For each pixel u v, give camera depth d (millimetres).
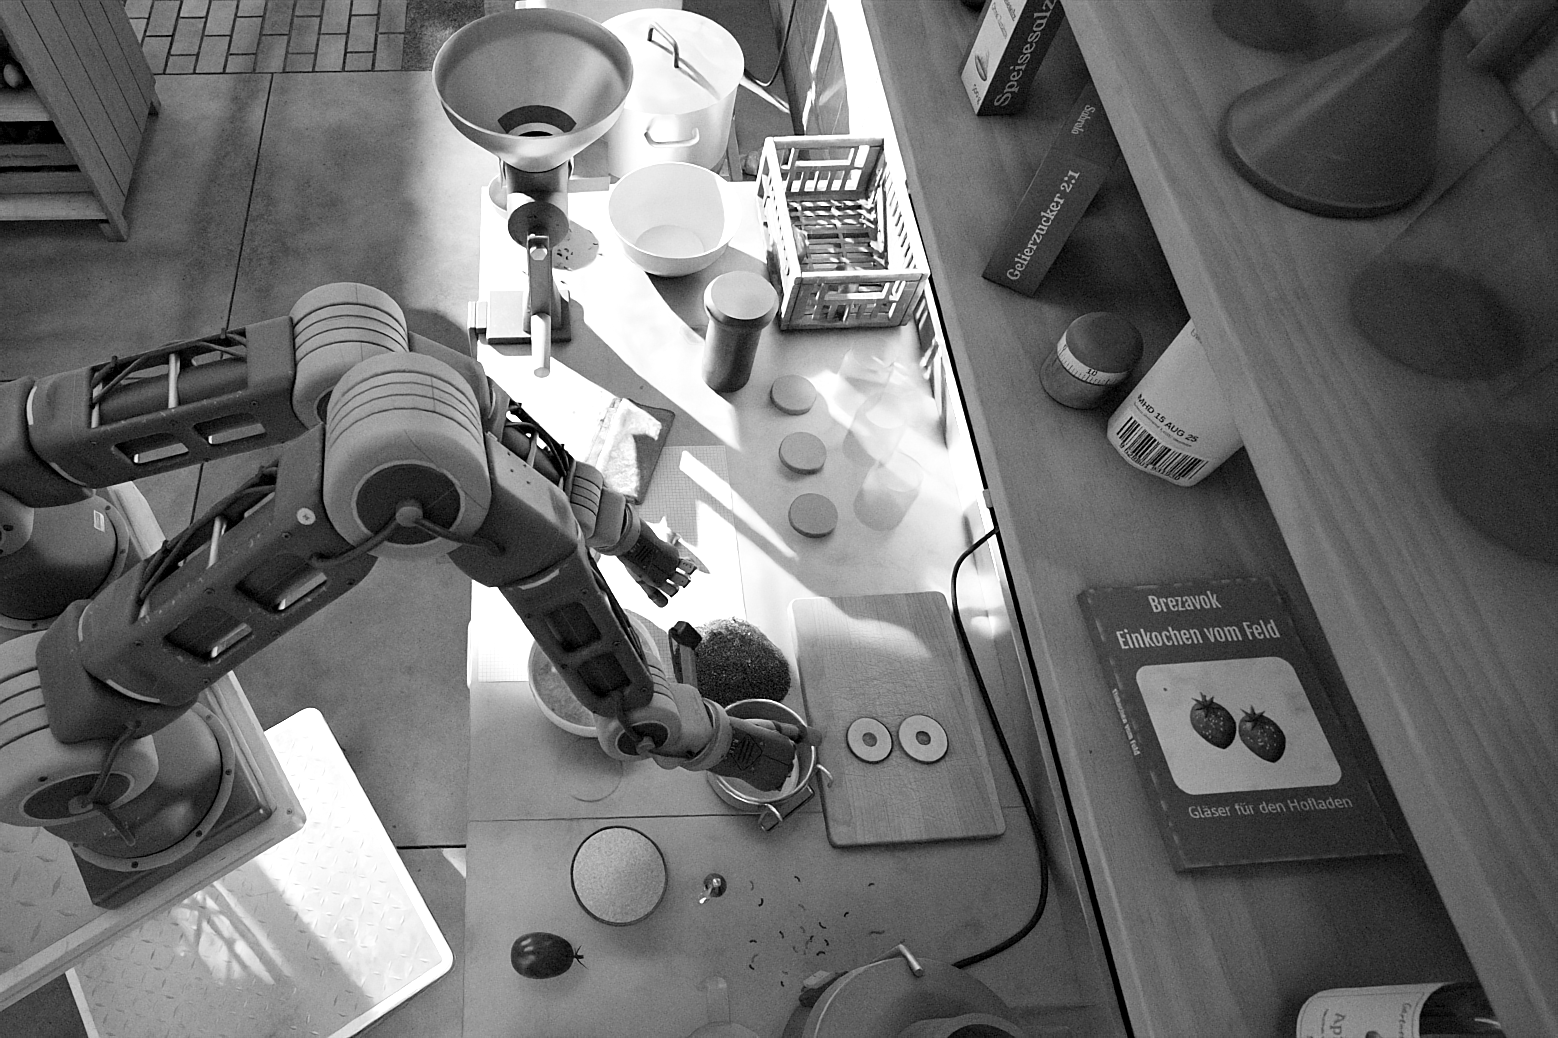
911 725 1131
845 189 1545
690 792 1121
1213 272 525
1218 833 632
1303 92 537
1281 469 473
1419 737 405
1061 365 783
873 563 1259
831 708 1147
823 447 1329
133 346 2560
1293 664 686
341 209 2791
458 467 527
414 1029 1804
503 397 847
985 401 808
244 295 2640
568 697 1097
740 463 1330
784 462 1324
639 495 1286
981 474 1313
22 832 852
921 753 1115
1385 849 628
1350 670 435
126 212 2788
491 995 1022
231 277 2671
